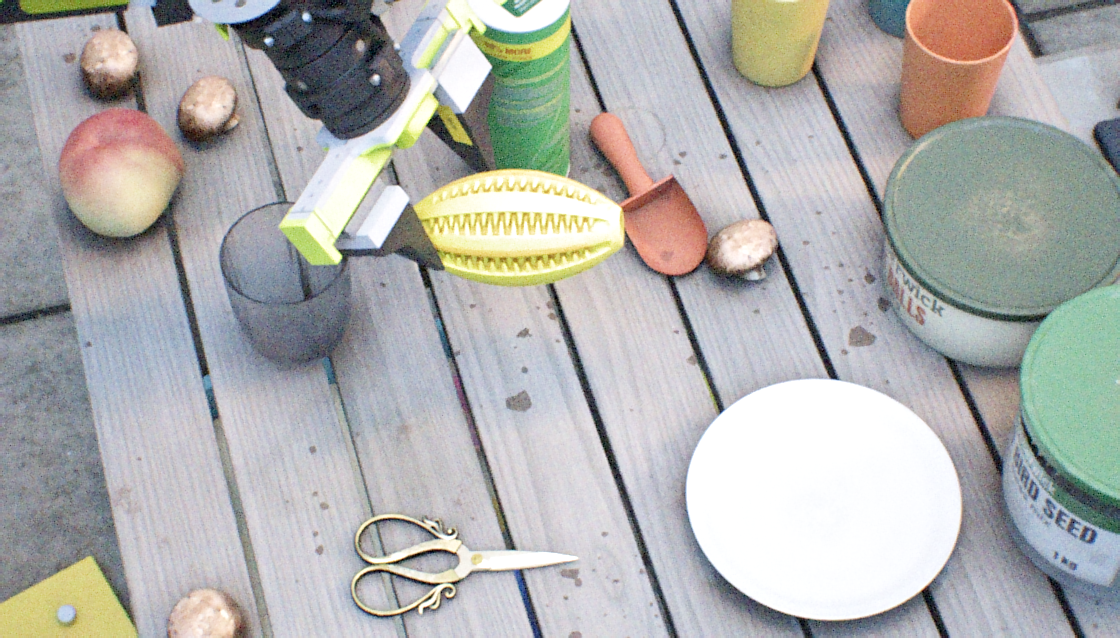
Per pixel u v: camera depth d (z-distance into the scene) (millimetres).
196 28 1605
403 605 1342
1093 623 1334
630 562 1358
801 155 1537
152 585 1351
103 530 2191
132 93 1571
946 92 1483
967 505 1380
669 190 1503
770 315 1462
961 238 1406
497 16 1376
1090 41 2547
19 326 2327
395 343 1450
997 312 1372
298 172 1530
